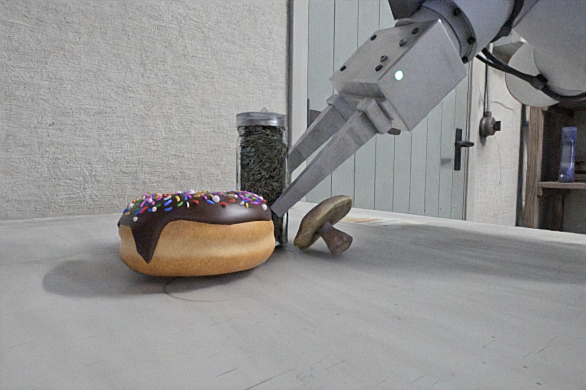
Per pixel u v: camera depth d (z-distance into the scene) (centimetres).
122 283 22.1
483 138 154.3
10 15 54.9
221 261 21.0
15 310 17.9
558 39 31.4
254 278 23.4
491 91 156.1
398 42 30.6
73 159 61.2
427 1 31.5
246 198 23.4
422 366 13.2
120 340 14.9
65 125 60.2
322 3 93.6
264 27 83.2
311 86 93.0
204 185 76.5
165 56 69.7
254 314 17.7
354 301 19.5
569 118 194.1
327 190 98.8
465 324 16.8
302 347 14.5
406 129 30.6
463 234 40.0
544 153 200.6
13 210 56.5
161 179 70.8
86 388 11.7
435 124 130.4
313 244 33.9
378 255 29.9
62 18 59.0
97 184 63.8
